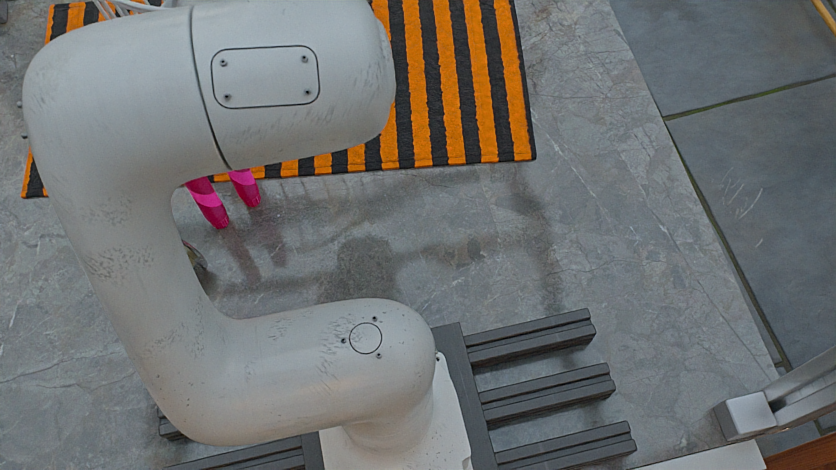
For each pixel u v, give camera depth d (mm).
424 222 826
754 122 1743
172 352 391
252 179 794
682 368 748
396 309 453
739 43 1850
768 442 1415
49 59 311
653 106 892
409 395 450
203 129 315
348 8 319
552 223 823
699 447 713
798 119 1745
